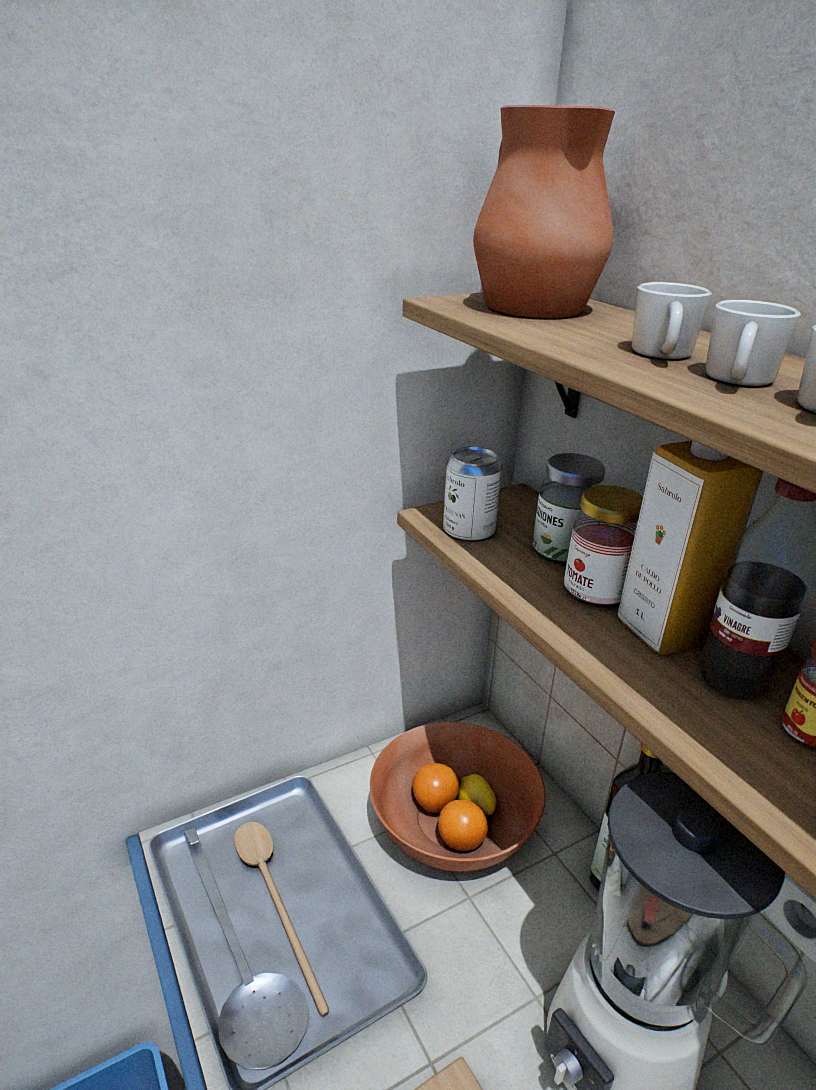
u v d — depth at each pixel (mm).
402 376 915
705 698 660
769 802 557
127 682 923
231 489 869
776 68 615
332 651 1075
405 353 901
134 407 768
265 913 944
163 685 953
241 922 932
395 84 748
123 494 806
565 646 721
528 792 1080
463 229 862
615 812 650
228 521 888
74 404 737
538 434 1015
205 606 928
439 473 1018
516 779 1111
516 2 770
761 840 539
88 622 857
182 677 962
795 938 740
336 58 709
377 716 1194
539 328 715
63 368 717
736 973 891
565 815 1103
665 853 612
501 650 1216
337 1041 795
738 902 576
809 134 603
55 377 717
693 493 626
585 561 761
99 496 794
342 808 1100
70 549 805
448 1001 859
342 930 927
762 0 612
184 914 939
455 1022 839
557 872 1016
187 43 644
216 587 923
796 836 530
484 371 975
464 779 1095
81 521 797
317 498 936
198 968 877
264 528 918
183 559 881
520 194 693
